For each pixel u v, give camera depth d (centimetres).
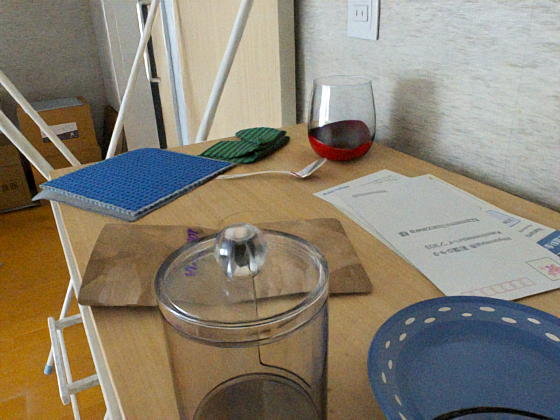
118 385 28.1
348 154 60.1
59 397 136.3
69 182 57.8
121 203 51.4
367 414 25.6
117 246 36.7
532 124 49.6
